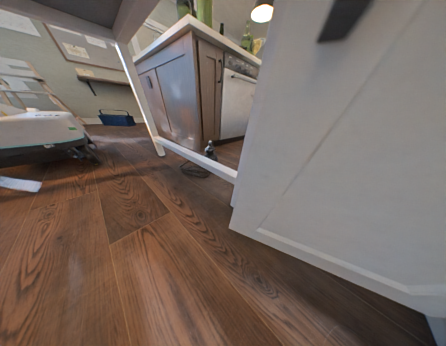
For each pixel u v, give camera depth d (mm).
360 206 120
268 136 107
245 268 291
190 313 223
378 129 81
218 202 492
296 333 208
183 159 883
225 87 840
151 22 2017
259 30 2828
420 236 113
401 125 76
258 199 169
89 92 1966
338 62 66
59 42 1568
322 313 231
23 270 269
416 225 109
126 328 205
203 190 560
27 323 205
